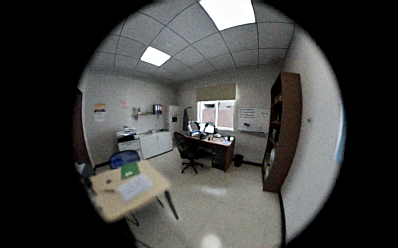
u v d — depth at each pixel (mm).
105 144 1290
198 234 533
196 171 1767
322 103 339
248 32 696
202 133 2038
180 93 3242
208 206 970
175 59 1500
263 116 1812
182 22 577
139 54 1011
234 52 1258
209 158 2581
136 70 1539
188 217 761
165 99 3036
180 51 1242
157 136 2404
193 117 3012
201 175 1747
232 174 1772
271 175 1070
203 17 523
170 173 1703
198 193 1228
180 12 402
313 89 444
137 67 1429
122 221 234
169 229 536
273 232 379
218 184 1468
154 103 2648
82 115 586
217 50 1255
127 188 411
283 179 948
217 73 2284
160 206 845
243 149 2209
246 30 667
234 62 1615
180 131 3506
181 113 3333
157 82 2565
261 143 1925
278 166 1004
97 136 1074
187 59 1557
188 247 353
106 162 1262
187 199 1077
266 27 492
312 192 288
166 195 592
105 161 1242
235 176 1692
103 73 901
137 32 495
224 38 918
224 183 1491
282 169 965
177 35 817
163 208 826
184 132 3374
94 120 974
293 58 675
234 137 2174
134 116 2071
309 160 501
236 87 2074
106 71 956
